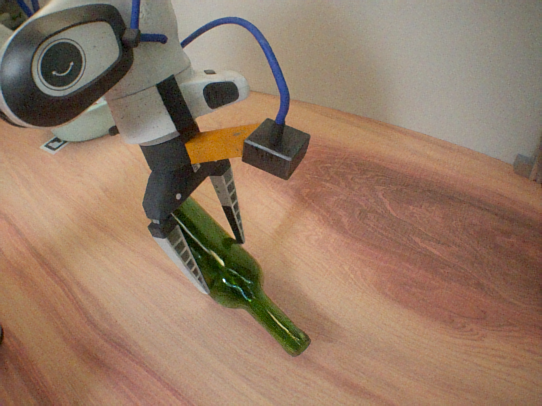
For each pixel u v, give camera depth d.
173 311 0.446
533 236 0.520
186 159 0.336
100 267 0.497
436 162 0.687
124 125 0.301
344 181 0.642
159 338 0.415
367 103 0.797
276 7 0.749
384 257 0.509
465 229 0.544
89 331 0.414
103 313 0.437
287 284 0.480
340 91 0.812
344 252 0.519
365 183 0.637
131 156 0.712
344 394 0.357
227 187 0.445
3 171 0.693
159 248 0.528
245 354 0.402
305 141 0.292
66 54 0.207
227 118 0.817
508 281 0.455
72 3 0.212
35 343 0.388
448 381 0.352
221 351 0.404
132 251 0.523
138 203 0.604
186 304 0.455
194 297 0.464
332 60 0.773
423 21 0.615
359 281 0.479
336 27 0.717
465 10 0.552
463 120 0.699
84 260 0.506
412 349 0.394
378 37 0.687
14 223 0.563
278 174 0.286
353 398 0.352
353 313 0.441
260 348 0.408
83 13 0.210
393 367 0.378
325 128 0.780
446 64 0.646
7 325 0.401
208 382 0.373
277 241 0.538
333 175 0.655
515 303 0.423
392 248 0.522
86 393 0.346
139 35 0.239
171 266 0.503
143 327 0.426
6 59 0.186
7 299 0.436
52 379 0.352
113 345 0.402
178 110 0.296
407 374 0.368
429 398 0.340
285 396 0.359
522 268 0.470
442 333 0.406
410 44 0.661
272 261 0.510
